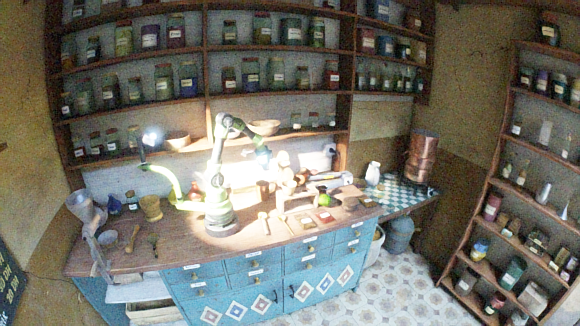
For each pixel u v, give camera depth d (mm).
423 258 1908
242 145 1417
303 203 1318
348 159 1805
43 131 681
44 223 616
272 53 1268
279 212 1254
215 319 1155
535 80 822
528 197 901
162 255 896
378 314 1421
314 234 1114
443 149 1657
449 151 1603
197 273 975
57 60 730
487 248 1210
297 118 1492
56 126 774
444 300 1427
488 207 1194
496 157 1101
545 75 694
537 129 878
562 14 466
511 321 861
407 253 1995
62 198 815
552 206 777
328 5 1159
